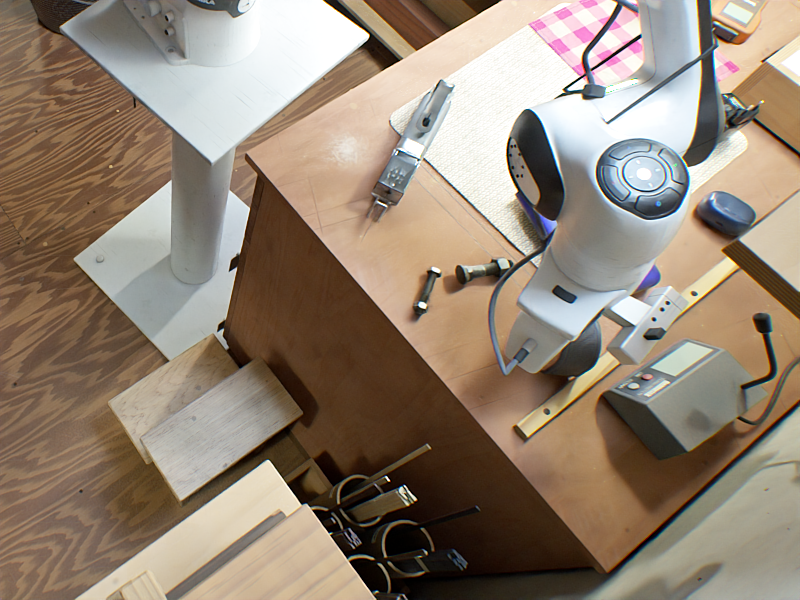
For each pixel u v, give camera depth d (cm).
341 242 98.2
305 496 164.4
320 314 116.3
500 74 110.2
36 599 159.1
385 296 94.6
